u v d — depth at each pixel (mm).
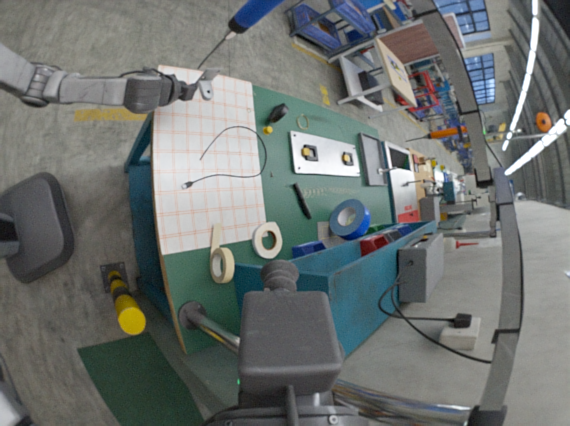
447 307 545
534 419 76
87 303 909
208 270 561
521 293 151
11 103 523
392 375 346
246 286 564
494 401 99
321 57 2530
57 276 804
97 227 1005
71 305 837
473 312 464
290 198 765
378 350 444
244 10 251
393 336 486
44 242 625
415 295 548
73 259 888
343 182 977
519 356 226
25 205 558
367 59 2777
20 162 648
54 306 758
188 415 1158
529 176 7758
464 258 939
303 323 77
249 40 1785
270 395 70
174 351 514
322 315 80
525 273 532
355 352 457
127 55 1076
